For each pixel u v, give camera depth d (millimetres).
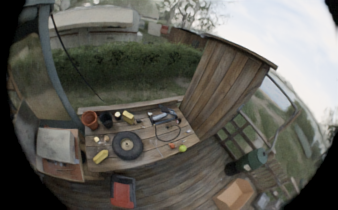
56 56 1352
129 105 949
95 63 2177
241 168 871
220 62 756
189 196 724
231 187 811
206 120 908
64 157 239
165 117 1017
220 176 1055
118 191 393
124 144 599
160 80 3810
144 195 634
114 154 528
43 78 1173
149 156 625
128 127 783
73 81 2051
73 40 2943
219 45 745
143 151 647
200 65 955
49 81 1493
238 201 449
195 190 826
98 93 2349
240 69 609
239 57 606
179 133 888
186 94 1173
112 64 2796
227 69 705
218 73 781
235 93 652
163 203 573
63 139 354
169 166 1157
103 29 3662
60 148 268
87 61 1994
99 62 2431
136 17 4170
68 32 2519
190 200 657
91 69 2232
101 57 2218
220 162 1320
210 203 578
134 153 549
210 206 520
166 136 832
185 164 1235
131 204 307
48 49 220
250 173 901
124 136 634
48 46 214
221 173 1110
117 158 512
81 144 671
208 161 1330
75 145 457
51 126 435
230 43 610
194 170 1155
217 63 783
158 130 863
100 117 656
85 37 3293
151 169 1042
